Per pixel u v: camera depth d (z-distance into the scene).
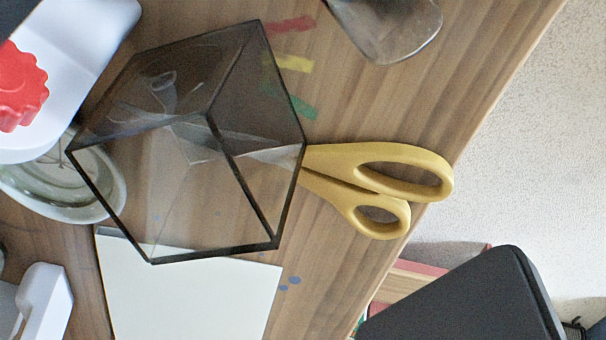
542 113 1.439
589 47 1.271
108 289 0.389
